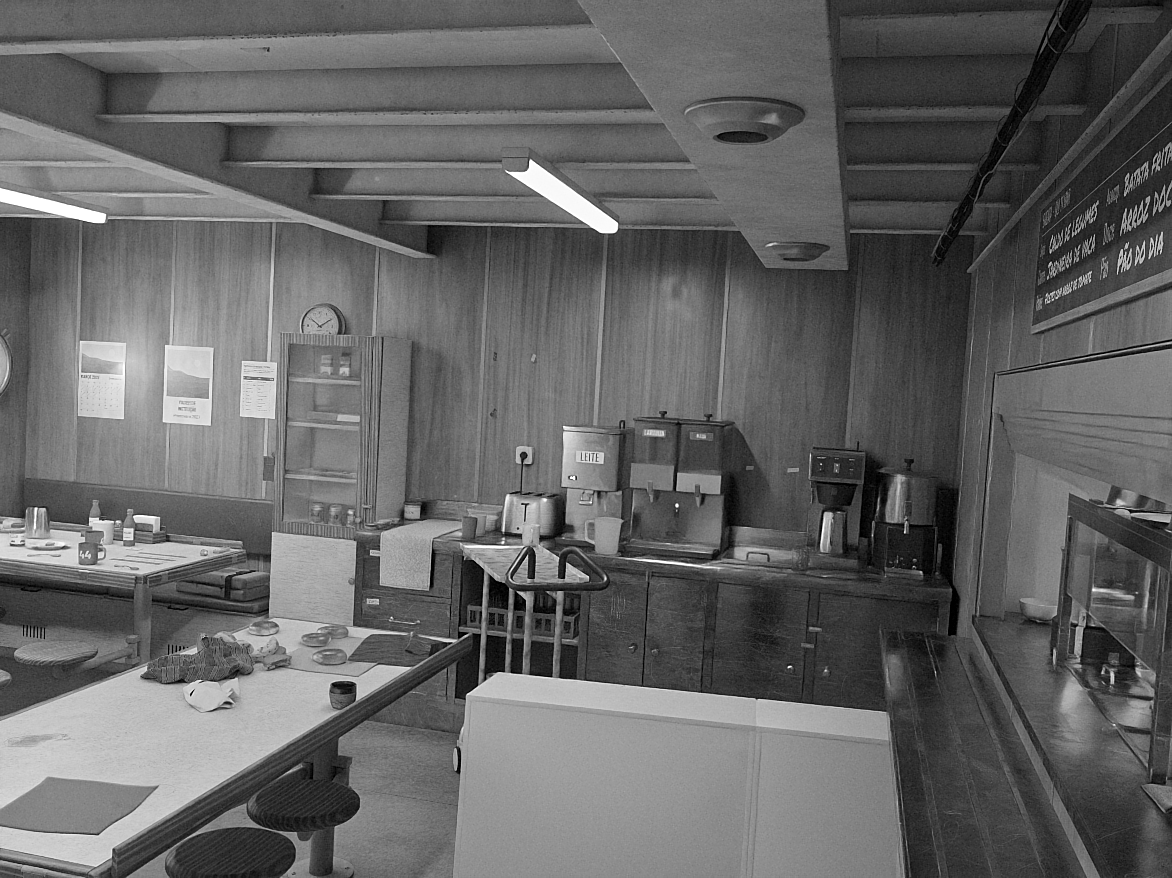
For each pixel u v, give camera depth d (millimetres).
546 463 5216
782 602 4366
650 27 1369
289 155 3582
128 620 5400
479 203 4710
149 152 3242
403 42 2160
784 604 4365
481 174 4041
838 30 1602
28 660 4092
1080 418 2302
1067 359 2403
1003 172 3570
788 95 1644
